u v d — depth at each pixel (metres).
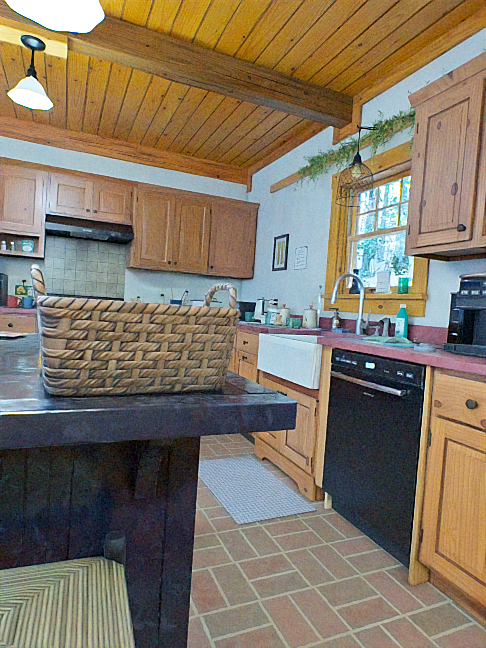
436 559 1.505
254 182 4.629
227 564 1.665
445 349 1.805
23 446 0.417
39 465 0.700
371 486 1.824
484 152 1.738
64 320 0.462
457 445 1.454
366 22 2.257
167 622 0.810
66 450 0.716
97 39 2.318
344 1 2.116
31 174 3.593
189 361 0.539
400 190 2.725
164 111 3.474
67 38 2.272
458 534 1.428
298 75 2.809
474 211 1.768
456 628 1.402
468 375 1.442
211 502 2.179
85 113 3.613
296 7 2.181
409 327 2.441
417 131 2.052
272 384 2.723
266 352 2.753
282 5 2.173
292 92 2.827
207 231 4.264
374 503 1.802
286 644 1.286
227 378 0.678
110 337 0.488
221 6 2.211
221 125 3.669
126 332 0.495
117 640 0.500
